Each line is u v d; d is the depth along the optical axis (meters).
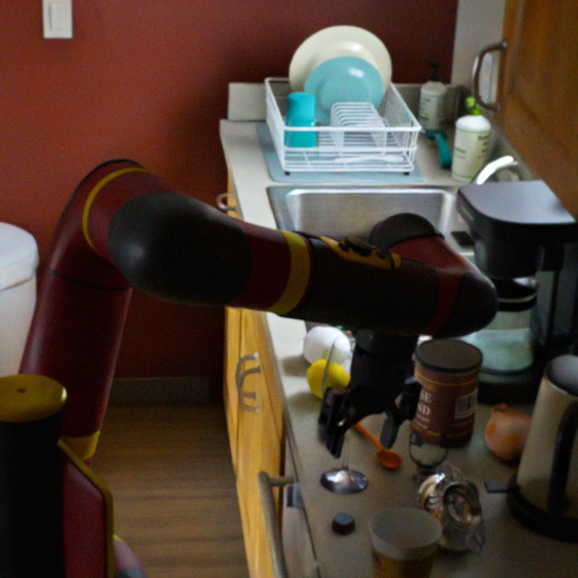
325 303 1.449
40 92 3.681
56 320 1.510
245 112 3.598
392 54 3.741
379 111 3.636
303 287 1.427
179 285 1.356
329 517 1.947
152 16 3.630
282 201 3.078
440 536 1.863
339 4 3.670
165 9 3.626
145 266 1.350
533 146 1.913
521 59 1.969
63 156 3.760
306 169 3.206
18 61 3.641
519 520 1.950
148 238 1.347
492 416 2.096
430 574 1.754
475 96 2.065
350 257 1.467
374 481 2.038
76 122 3.725
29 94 3.680
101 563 1.279
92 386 1.533
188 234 1.346
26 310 3.637
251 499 3.098
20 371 1.546
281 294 1.417
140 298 3.956
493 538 1.915
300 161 3.258
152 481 3.705
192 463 3.795
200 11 3.638
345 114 3.362
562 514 1.862
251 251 1.382
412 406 1.852
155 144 3.774
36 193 3.795
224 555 3.410
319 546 1.890
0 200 3.792
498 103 2.074
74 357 1.516
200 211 1.369
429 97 3.530
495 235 2.152
